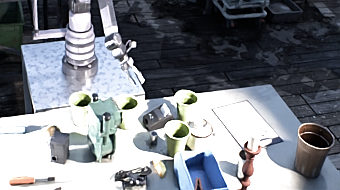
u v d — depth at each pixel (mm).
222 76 4408
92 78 2601
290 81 4468
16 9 4644
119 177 1986
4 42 4237
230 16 5010
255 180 2070
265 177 2091
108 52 2827
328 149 2040
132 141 2180
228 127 2327
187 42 4830
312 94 4337
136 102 2232
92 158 2066
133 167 2051
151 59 4507
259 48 4895
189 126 2159
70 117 2264
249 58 4716
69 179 1957
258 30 5204
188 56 4631
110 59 2769
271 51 4873
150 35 4859
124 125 2218
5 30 4180
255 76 4469
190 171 2063
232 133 2295
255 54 4790
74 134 2174
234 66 4568
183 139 2061
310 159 2065
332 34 5333
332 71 4695
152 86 4161
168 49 4693
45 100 2406
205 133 2129
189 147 2164
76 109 2155
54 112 2280
